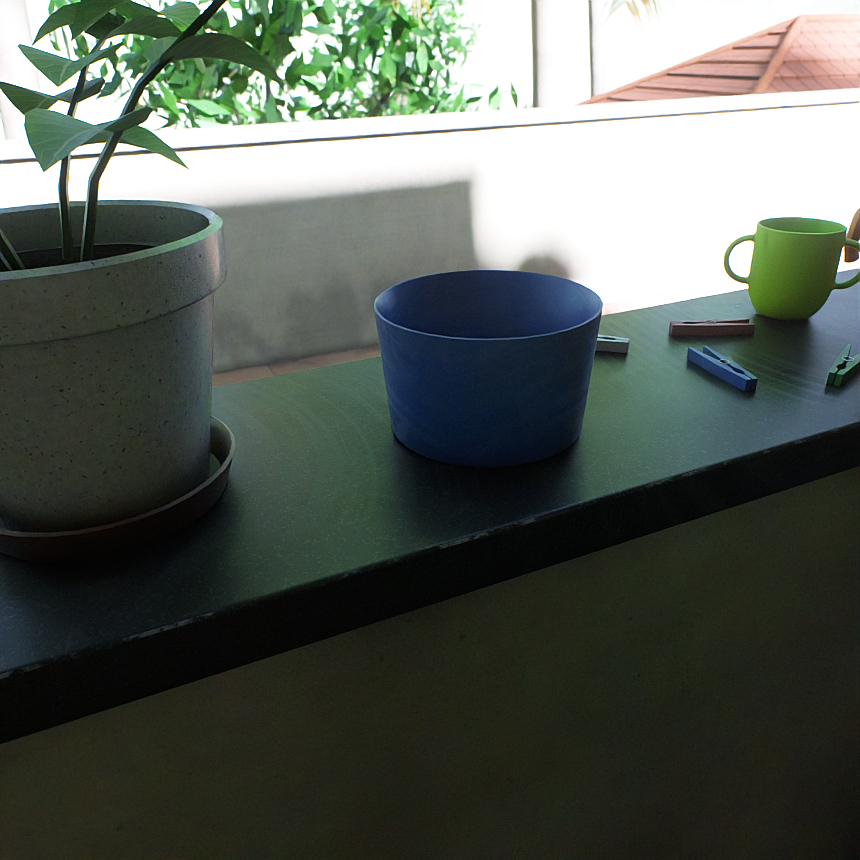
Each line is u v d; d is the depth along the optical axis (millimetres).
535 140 3485
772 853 838
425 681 477
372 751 484
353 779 487
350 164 3169
